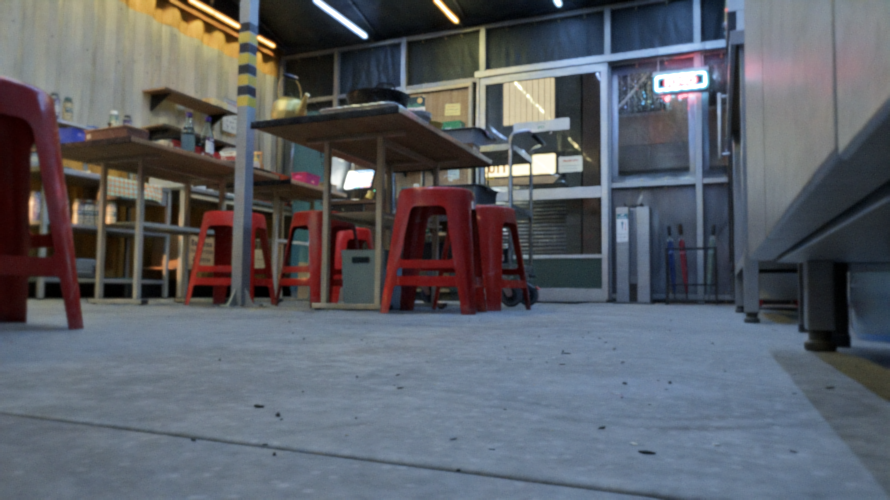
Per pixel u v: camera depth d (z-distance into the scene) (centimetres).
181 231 360.5
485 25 610.8
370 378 58.8
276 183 391.3
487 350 88.4
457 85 612.7
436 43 635.8
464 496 25.2
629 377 61.6
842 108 23.8
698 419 41.2
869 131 20.3
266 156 683.9
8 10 434.5
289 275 687.3
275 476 27.6
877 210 38.7
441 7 609.6
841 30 23.7
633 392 52.2
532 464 30.0
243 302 294.2
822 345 92.2
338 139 268.0
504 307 343.4
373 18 636.8
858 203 41.6
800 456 32.0
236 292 293.9
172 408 43.0
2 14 432.2
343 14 633.4
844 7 23.1
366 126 252.7
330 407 44.0
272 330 126.6
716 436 36.4
